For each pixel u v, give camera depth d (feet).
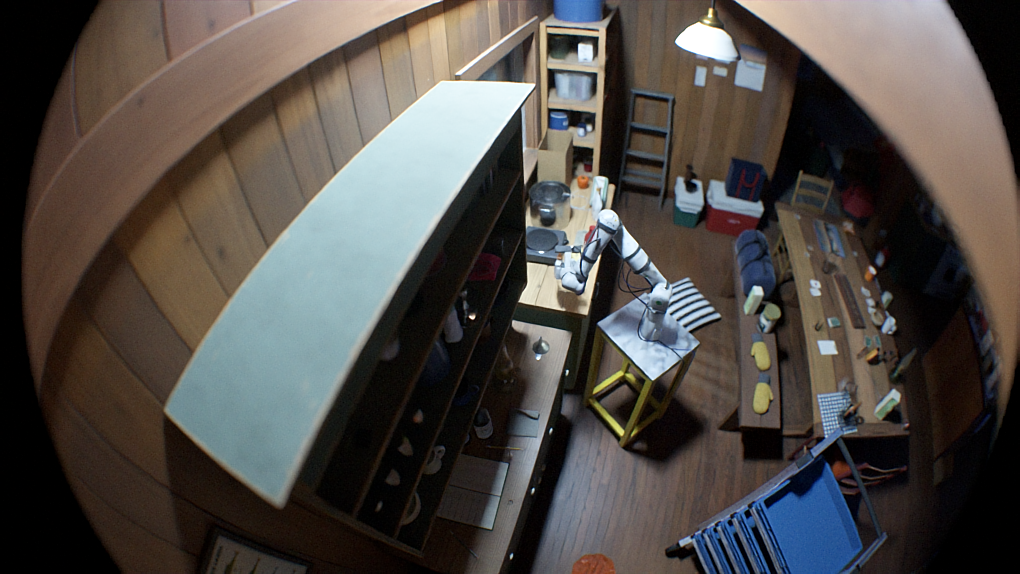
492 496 4.962
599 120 8.858
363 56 2.940
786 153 17.063
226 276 2.084
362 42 2.861
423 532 3.605
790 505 3.921
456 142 3.252
